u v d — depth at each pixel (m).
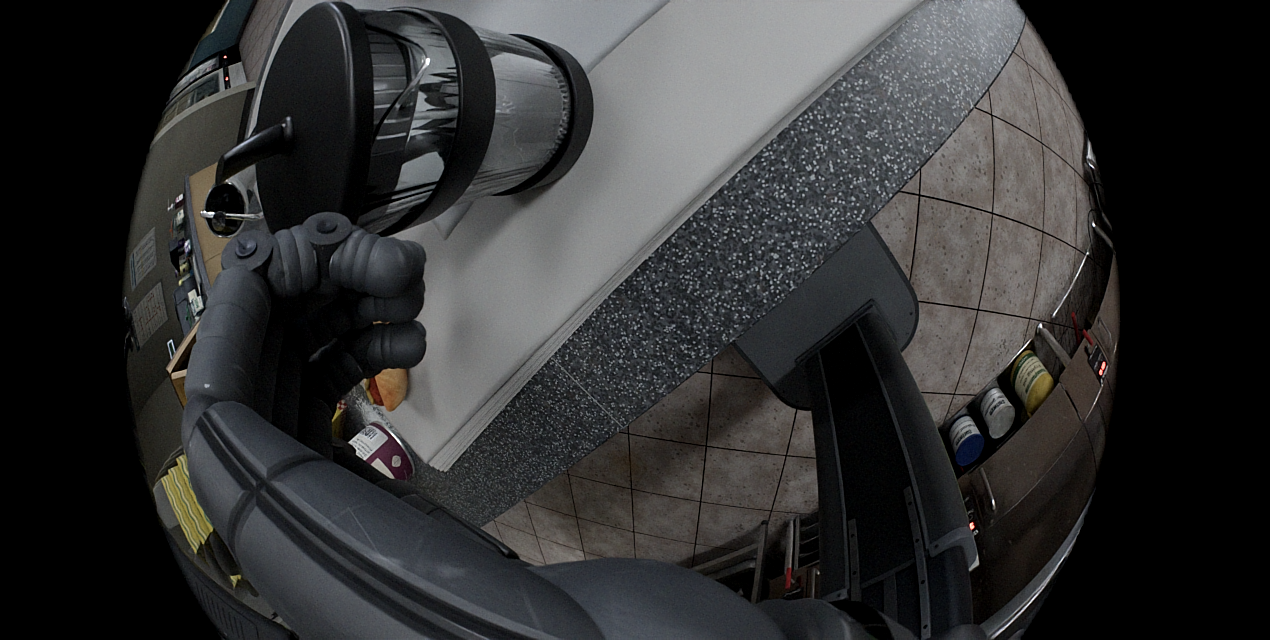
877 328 0.712
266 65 0.329
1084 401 0.355
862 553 0.371
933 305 0.933
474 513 0.500
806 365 0.876
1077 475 0.267
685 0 0.185
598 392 0.330
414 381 0.408
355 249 0.056
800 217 0.224
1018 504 0.490
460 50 0.117
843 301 0.813
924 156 0.177
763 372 0.950
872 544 0.368
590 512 1.795
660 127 0.225
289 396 0.061
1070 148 0.396
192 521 0.182
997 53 0.109
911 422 0.459
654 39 0.202
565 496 1.805
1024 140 0.573
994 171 0.690
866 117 0.184
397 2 0.233
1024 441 0.591
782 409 1.246
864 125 0.187
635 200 0.249
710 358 0.283
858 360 0.693
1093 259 0.446
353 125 0.083
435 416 0.419
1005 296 0.803
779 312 0.879
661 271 0.270
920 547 0.296
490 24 0.225
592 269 0.279
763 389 1.242
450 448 0.438
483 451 0.424
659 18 0.195
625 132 0.233
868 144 0.190
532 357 0.332
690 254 0.259
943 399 1.015
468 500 0.489
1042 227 0.641
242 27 1.366
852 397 0.631
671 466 1.502
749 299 0.257
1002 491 0.582
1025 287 0.750
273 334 0.052
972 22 0.110
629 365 0.309
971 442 0.898
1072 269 0.587
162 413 1.526
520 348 0.330
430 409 0.418
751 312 0.260
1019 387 0.782
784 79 0.188
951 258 0.859
